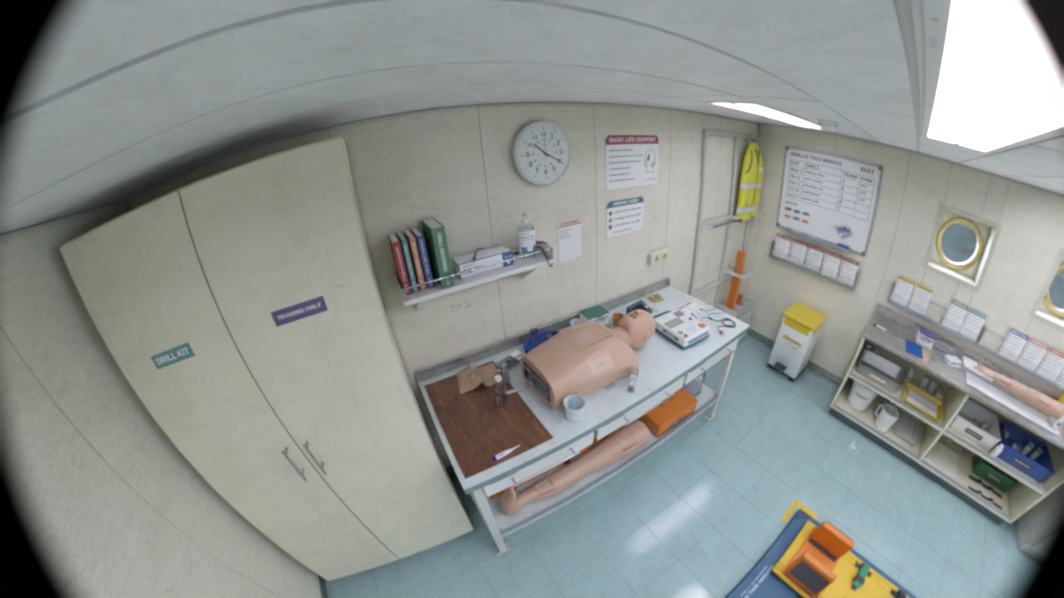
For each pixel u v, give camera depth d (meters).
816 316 2.212
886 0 0.111
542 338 1.845
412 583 1.290
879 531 1.058
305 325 0.779
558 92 1.058
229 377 0.688
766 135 2.276
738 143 2.181
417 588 1.267
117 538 0.275
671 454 1.979
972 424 0.920
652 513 1.625
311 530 1.002
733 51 0.393
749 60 0.428
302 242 0.705
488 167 1.381
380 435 1.028
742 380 2.496
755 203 2.460
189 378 0.612
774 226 2.504
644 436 1.761
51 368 0.252
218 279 0.605
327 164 0.671
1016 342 0.779
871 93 0.398
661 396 1.555
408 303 1.195
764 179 2.447
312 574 1.136
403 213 1.273
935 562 0.713
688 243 2.310
